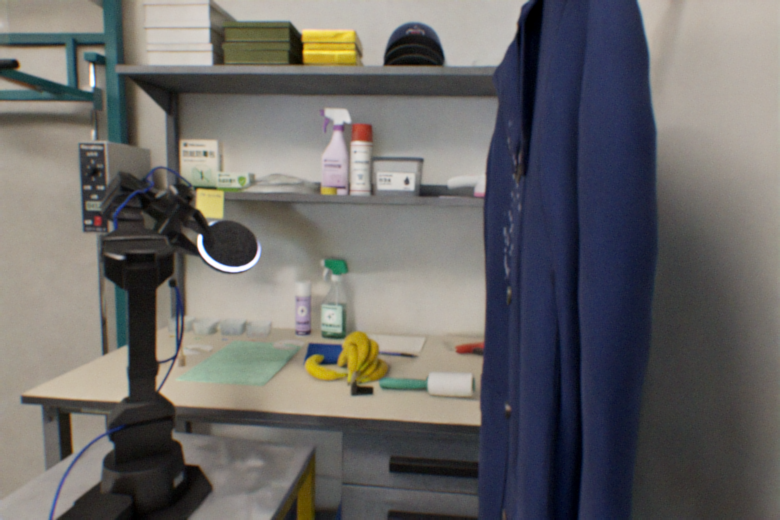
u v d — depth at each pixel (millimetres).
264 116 1659
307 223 1689
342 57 1393
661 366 670
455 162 1620
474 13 1561
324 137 1649
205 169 1506
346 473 1131
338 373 1253
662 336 670
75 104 1618
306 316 1617
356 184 1464
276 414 1068
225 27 1365
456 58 1581
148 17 1379
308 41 1392
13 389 1762
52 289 1703
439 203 1351
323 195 1377
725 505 512
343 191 1483
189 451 1037
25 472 1798
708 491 544
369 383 1237
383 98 1617
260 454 1033
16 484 1807
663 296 672
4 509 835
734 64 525
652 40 740
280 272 1718
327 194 1377
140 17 1658
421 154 1627
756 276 475
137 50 1672
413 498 1123
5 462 1800
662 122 695
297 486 969
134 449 842
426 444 1105
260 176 1684
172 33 1377
